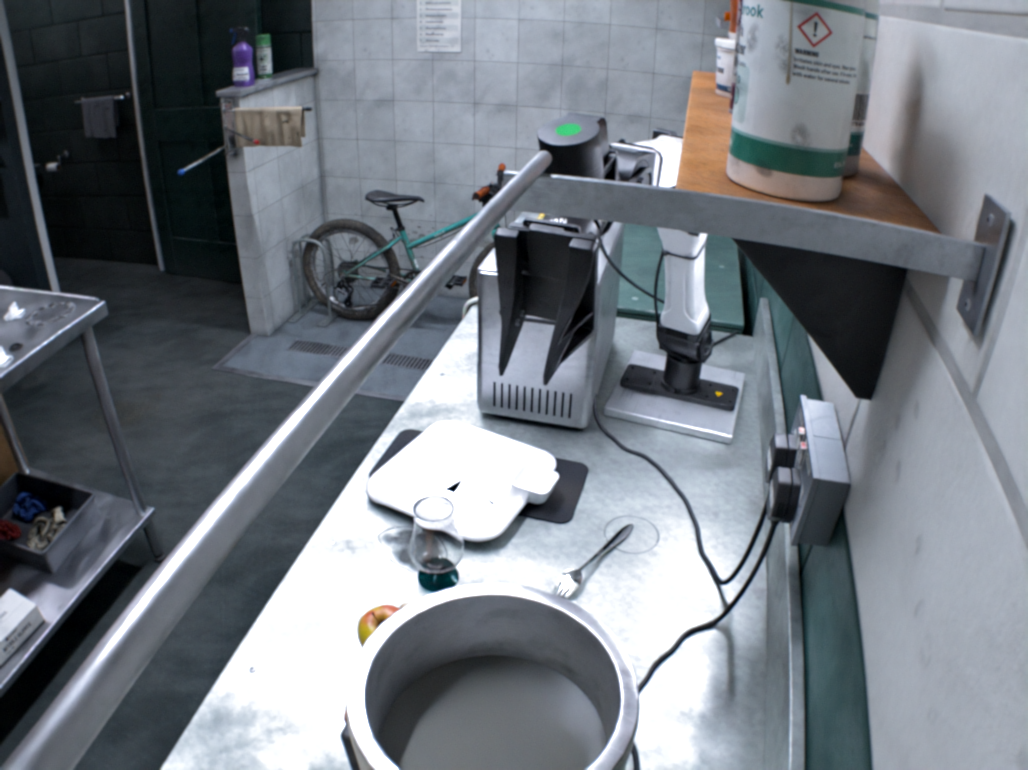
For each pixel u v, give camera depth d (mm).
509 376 1097
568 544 914
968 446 370
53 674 1604
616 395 1191
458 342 1368
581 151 610
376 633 578
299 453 171
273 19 3105
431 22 2956
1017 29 320
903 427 497
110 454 2459
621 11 2749
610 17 2774
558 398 1096
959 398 397
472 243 291
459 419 1150
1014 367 319
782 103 440
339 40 3092
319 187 3496
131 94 3485
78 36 3354
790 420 981
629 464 1059
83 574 1693
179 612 127
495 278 1018
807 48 413
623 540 921
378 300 3341
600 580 860
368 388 2902
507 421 1148
